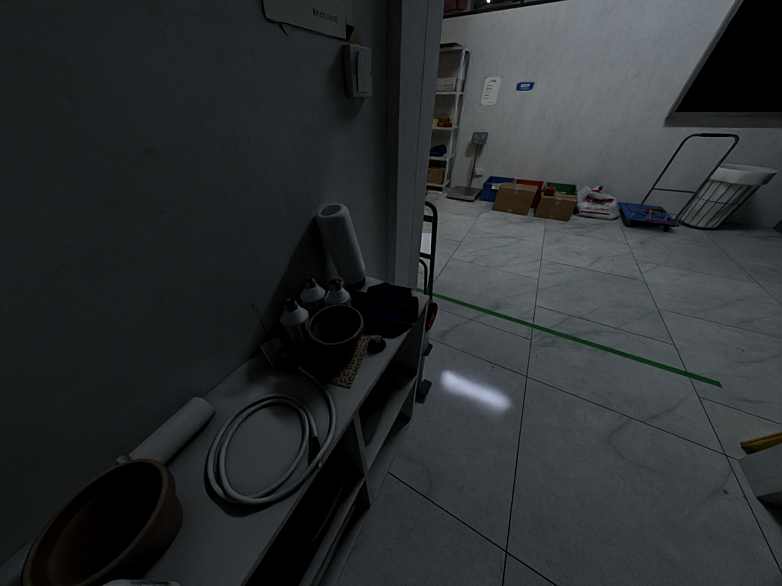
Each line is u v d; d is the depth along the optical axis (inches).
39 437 12.05
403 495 38.92
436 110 152.70
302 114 19.02
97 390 13.38
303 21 16.87
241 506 13.80
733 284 81.27
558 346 61.83
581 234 111.89
